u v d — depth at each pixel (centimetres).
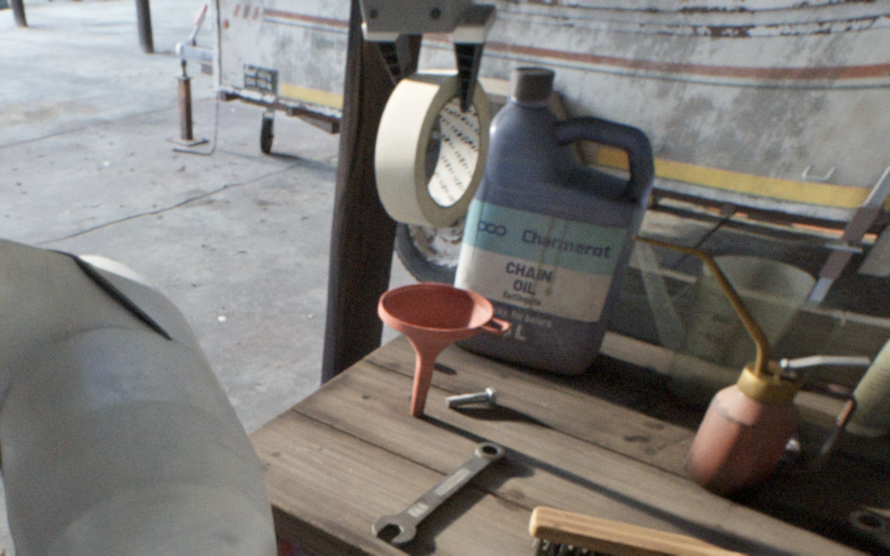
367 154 127.9
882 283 344.2
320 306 318.2
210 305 316.3
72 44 752.6
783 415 74.8
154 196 417.3
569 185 87.3
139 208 402.2
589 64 267.7
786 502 80.3
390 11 53.0
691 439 88.9
